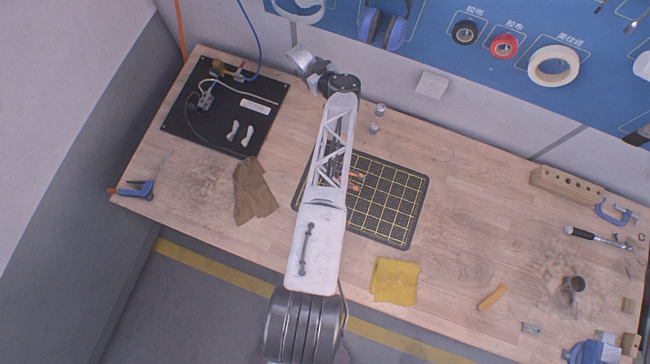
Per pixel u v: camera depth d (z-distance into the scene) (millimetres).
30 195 1071
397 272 1198
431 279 1207
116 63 1243
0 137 903
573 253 1240
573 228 1240
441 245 1240
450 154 1334
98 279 1595
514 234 1256
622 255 1241
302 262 605
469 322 1170
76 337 1559
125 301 1906
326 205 666
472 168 1321
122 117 1384
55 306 1354
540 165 1331
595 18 687
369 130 1304
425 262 1223
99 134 1291
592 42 743
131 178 1282
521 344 1152
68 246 1326
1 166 936
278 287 598
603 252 1243
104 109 1270
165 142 1323
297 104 1377
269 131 1343
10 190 991
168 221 1242
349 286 1196
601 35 717
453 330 1162
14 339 1177
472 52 925
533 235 1256
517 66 906
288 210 1263
